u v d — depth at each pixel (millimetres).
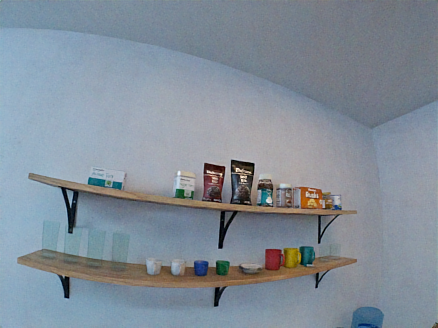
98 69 900
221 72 1184
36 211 640
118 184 676
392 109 1376
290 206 921
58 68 814
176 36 996
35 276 561
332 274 1113
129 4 775
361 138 1629
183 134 987
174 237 843
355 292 1158
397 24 663
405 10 570
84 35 910
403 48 785
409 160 1326
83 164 774
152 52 1044
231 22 891
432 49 695
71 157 759
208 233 904
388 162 1535
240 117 1143
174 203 672
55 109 771
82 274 495
